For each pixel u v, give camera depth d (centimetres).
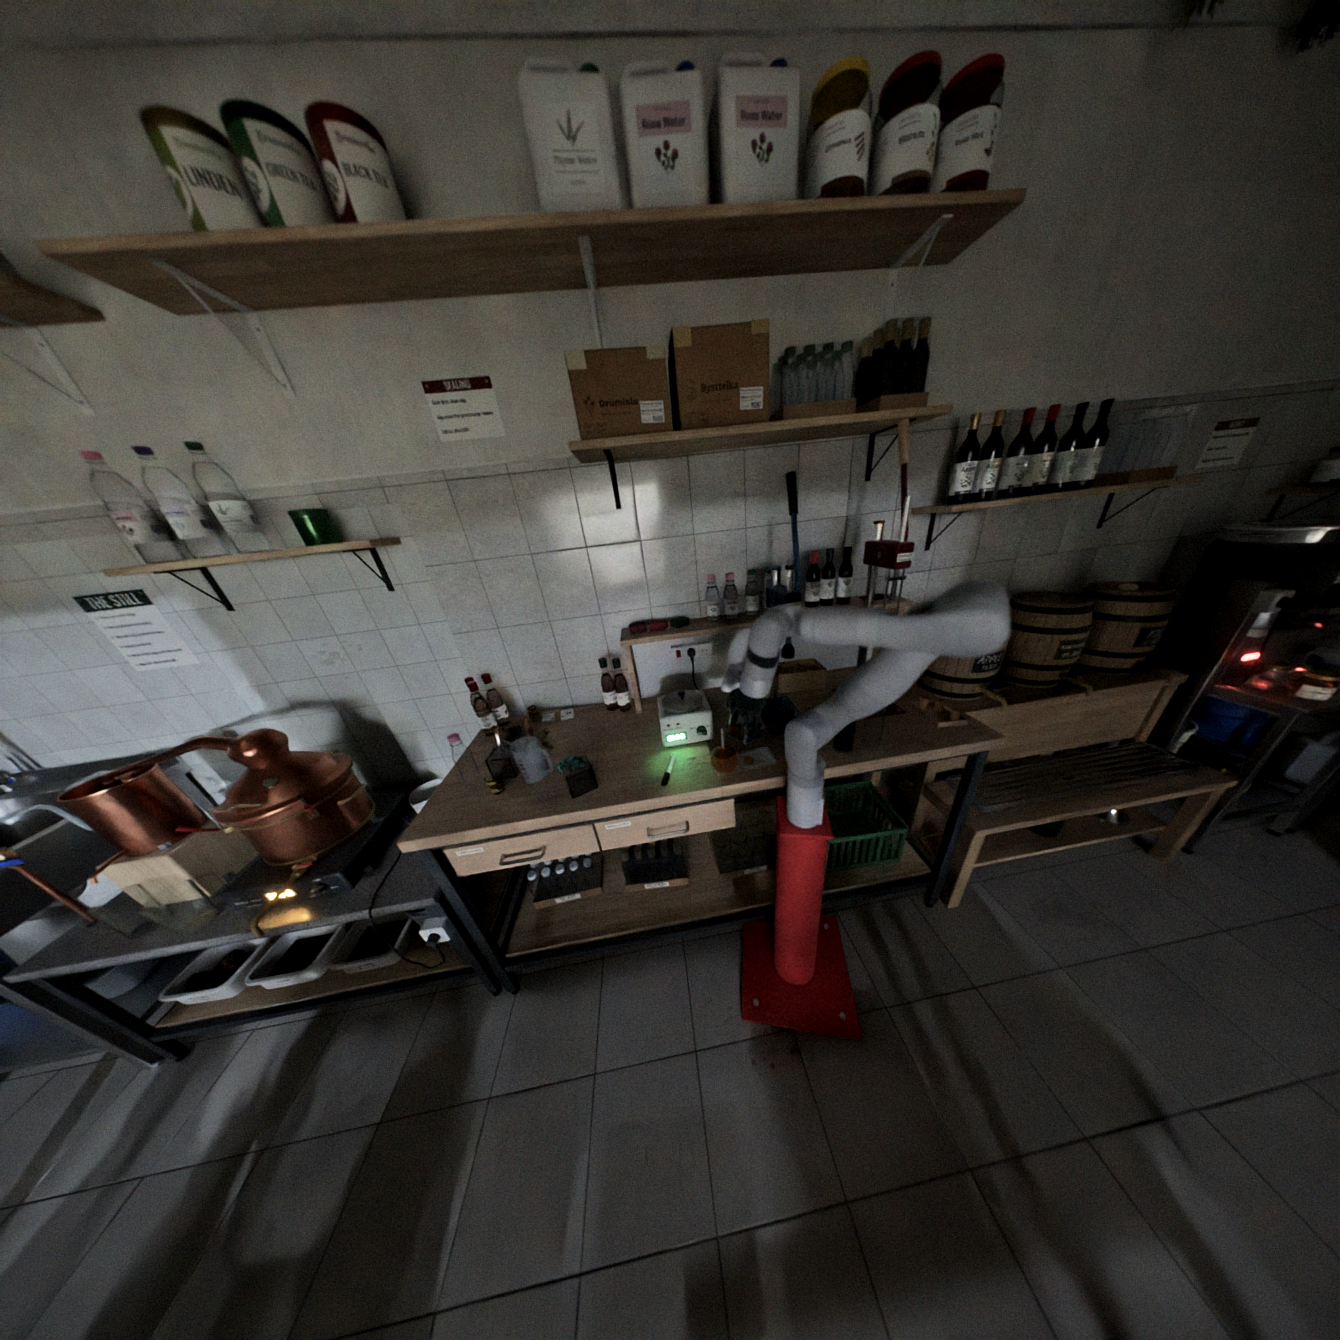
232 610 121.9
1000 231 106.3
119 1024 114.1
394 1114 108.9
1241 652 136.7
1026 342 119.3
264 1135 107.8
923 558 147.3
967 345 117.5
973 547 148.1
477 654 140.3
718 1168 93.7
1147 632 134.2
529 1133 102.6
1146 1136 91.2
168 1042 123.7
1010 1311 73.8
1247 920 130.9
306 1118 110.1
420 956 132.8
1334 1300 71.5
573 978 136.8
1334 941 122.7
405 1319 79.8
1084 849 161.9
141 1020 118.5
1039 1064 104.3
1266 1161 86.2
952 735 109.0
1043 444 120.4
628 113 76.4
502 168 88.9
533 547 126.5
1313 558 122.4
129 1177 103.0
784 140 80.1
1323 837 155.4
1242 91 100.2
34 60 74.6
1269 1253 76.3
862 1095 102.5
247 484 108.8
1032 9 88.1
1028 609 135.4
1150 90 97.8
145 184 83.0
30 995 103.3
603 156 77.8
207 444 103.7
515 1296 80.8
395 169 86.8
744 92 76.3
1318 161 109.0
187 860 110.5
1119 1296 74.0
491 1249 86.5
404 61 80.5
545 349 104.4
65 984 105.4
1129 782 133.5
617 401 94.1
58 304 83.9
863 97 83.8
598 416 94.7
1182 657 150.5
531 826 96.5
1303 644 138.6
